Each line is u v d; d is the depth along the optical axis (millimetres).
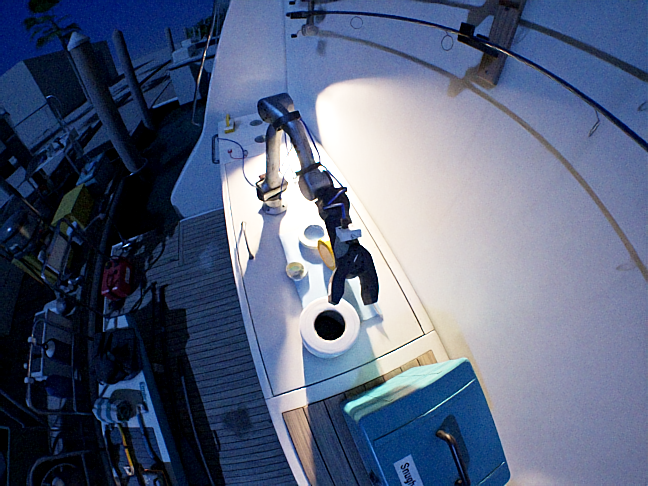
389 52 420
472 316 457
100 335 1047
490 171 320
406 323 637
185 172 1663
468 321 473
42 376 727
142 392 960
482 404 281
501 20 134
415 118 458
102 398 808
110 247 2119
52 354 704
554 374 217
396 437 268
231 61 1085
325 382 549
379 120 598
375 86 543
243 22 875
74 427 799
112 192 2343
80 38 834
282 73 1282
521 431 269
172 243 1868
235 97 1321
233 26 877
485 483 182
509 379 337
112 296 1449
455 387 308
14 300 1237
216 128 1467
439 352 582
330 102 860
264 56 1132
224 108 1360
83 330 1324
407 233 660
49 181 2028
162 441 810
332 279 449
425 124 436
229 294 1619
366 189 833
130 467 634
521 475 221
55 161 3583
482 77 233
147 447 750
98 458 726
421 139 469
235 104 1367
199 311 1537
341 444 449
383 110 560
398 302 675
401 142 545
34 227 736
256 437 1083
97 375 837
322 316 589
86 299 1495
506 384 345
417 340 607
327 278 714
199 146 1530
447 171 429
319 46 731
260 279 715
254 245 786
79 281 1276
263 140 1168
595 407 113
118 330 1095
